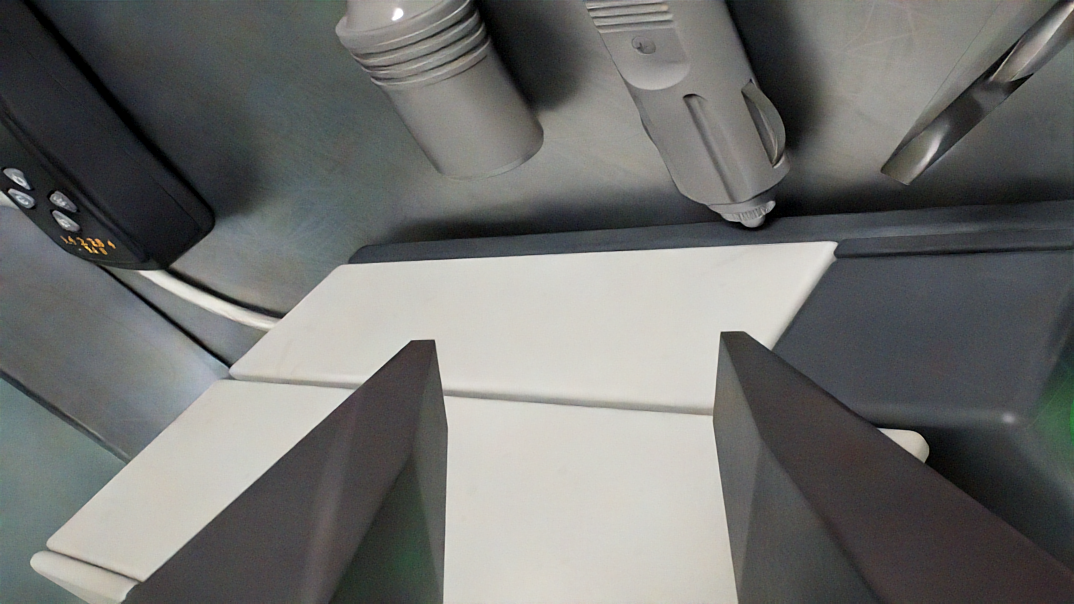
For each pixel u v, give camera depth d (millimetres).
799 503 57
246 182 320
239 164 313
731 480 73
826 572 54
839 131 200
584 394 201
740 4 186
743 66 184
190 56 277
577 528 172
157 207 328
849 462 59
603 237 246
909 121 191
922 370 165
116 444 434
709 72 180
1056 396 157
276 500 57
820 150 206
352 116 267
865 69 186
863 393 167
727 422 74
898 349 171
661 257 227
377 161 279
